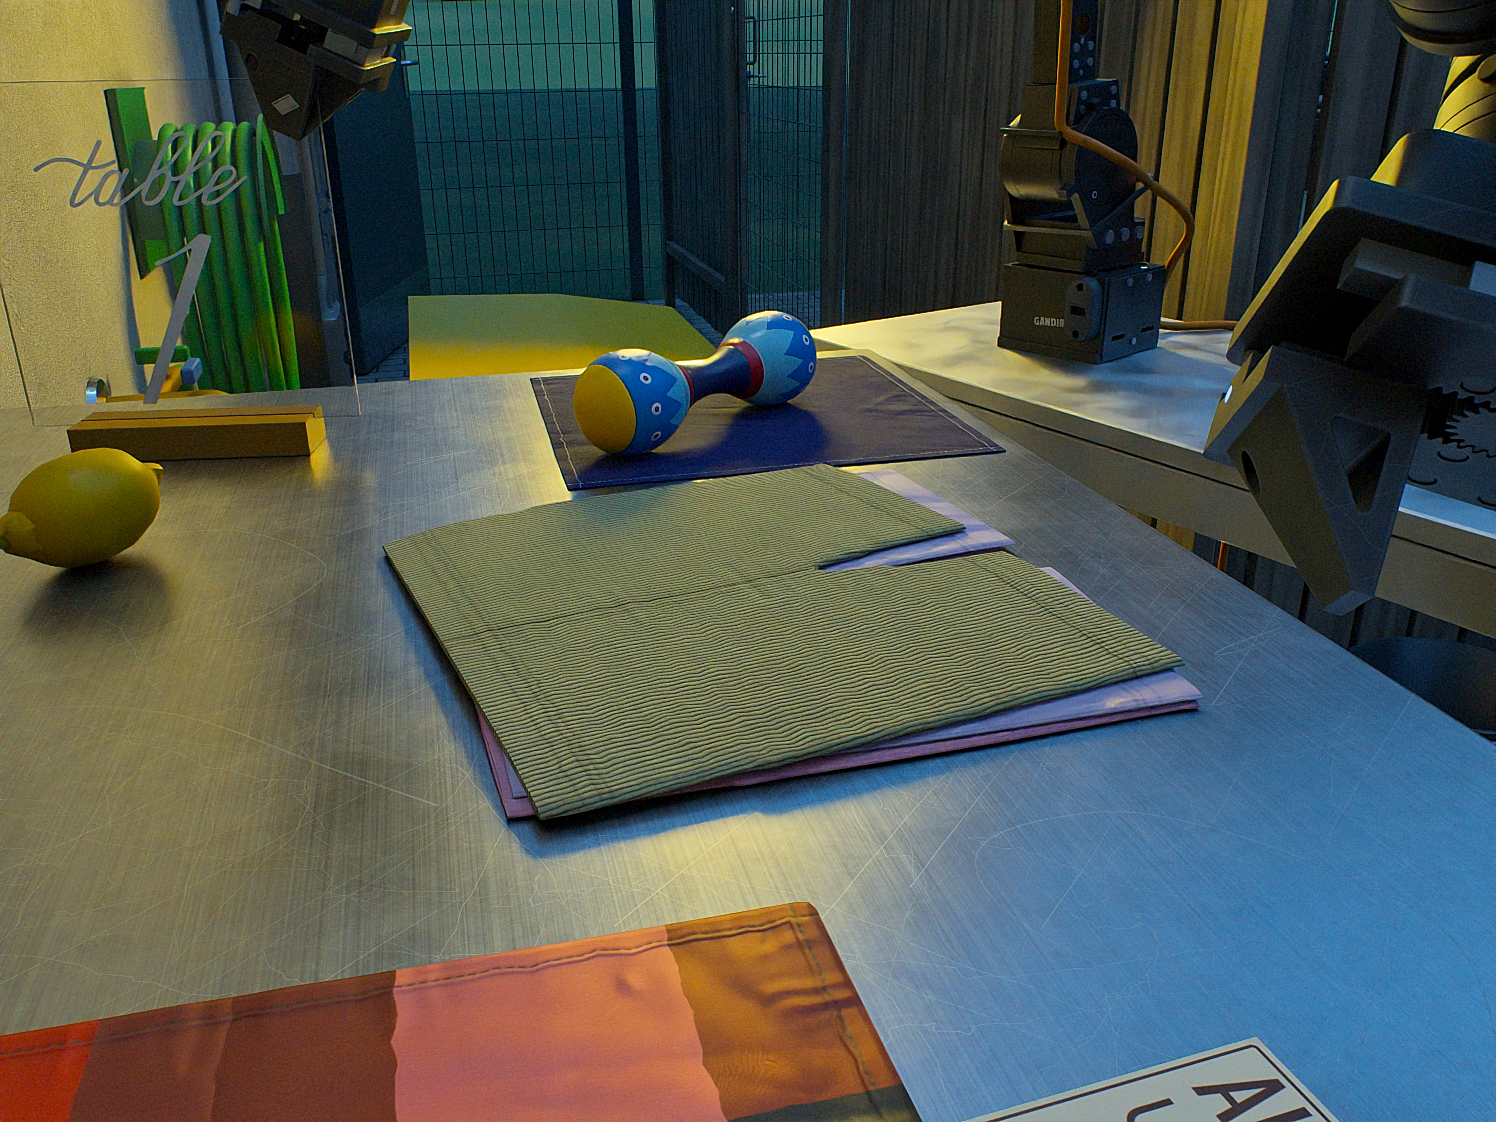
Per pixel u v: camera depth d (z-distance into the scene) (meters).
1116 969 0.298
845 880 0.331
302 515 0.599
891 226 2.947
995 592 0.485
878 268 3.061
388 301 4.807
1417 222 0.235
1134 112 1.909
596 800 0.358
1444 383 0.249
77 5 1.269
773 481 0.614
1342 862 0.335
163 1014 0.286
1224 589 0.503
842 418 0.739
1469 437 0.265
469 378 0.846
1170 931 0.310
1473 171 0.241
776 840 0.348
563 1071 0.269
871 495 0.592
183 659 0.457
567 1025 0.282
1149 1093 0.261
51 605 0.504
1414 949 0.303
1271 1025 0.280
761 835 0.350
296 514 0.600
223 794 0.373
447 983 0.295
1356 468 0.266
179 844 0.350
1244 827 0.351
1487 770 0.376
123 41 1.461
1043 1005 0.287
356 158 4.441
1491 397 0.248
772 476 0.623
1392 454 0.249
